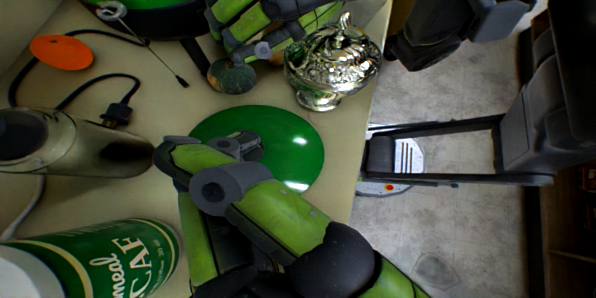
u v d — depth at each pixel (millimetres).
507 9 132
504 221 1153
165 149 55
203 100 325
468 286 1060
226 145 88
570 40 238
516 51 1483
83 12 368
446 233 1129
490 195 1192
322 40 195
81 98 322
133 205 279
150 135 307
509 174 562
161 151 56
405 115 1323
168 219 275
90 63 331
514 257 1102
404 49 350
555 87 280
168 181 289
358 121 320
